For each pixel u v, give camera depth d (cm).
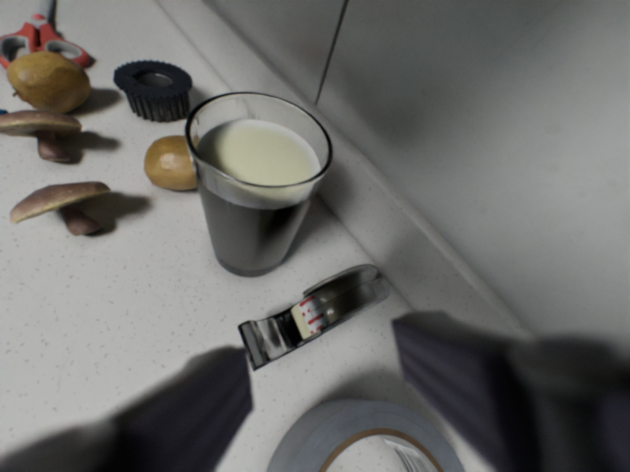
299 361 17.3
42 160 19.5
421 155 16.8
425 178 17.2
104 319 15.2
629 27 8.5
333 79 19.8
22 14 28.5
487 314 16.5
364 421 12.6
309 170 13.9
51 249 16.4
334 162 22.2
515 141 12.5
